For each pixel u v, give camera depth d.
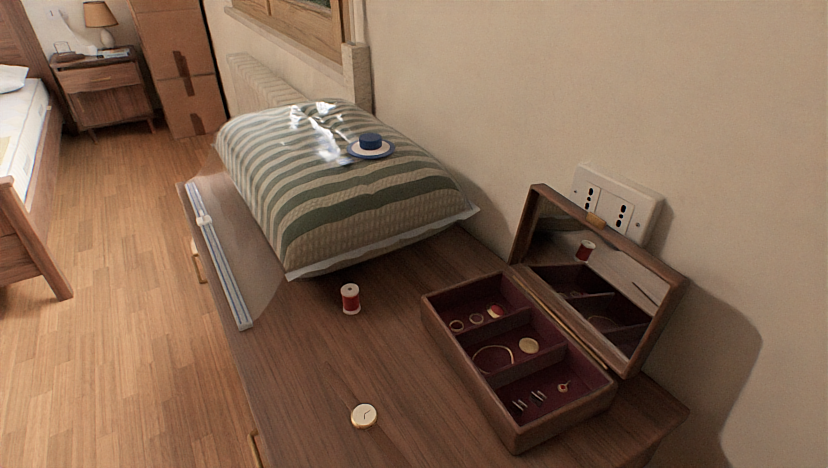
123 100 3.007
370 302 0.715
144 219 2.286
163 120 3.461
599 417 0.546
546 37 0.608
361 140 0.755
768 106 0.413
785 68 0.394
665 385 0.607
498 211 0.815
